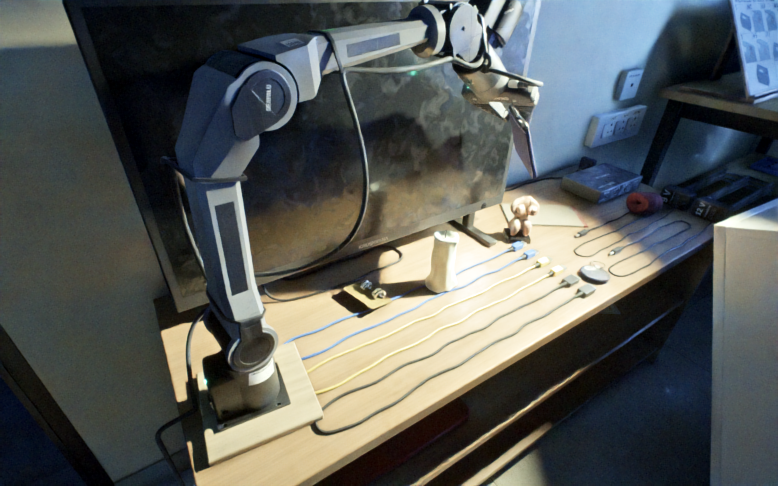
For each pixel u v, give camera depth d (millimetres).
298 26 534
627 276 816
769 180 1835
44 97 545
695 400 1208
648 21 1189
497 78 570
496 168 895
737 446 748
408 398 573
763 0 1277
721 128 1877
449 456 778
